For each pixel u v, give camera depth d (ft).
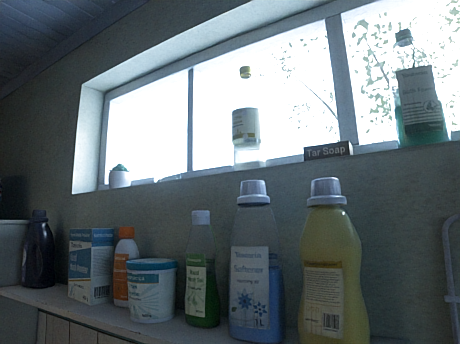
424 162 1.430
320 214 1.338
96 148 3.457
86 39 3.447
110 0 2.984
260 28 2.490
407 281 1.393
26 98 4.264
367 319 1.209
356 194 1.593
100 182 3.394
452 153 1.366
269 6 2.235
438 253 1.340
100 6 3.058
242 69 2.258
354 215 1.582
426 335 1.314
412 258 1.398
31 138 3.937
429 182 1.406
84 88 3.383
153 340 1.529
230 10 2.274
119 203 2.646
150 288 1.785
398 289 1.409
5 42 3.557
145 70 3.143
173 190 2.309
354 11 2.094
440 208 1.363
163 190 2.367
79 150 3.257
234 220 1.980
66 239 3.068
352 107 1.985
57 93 3.684
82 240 2.343
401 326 1.375
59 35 3.488
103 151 3.449
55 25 3.303
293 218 1.766
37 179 3.651
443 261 1.324
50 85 3.846
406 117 1.549
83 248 2.326
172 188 2.318
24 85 4.397
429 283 1.341
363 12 2.102
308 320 1.284
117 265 2.179
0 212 4.211
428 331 1.312
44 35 3.474
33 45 3.650
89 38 3.419
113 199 2.702
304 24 2.269
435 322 1.303
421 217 1.404
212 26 2.466
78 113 3.290
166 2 2.730
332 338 1.193
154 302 1.781
